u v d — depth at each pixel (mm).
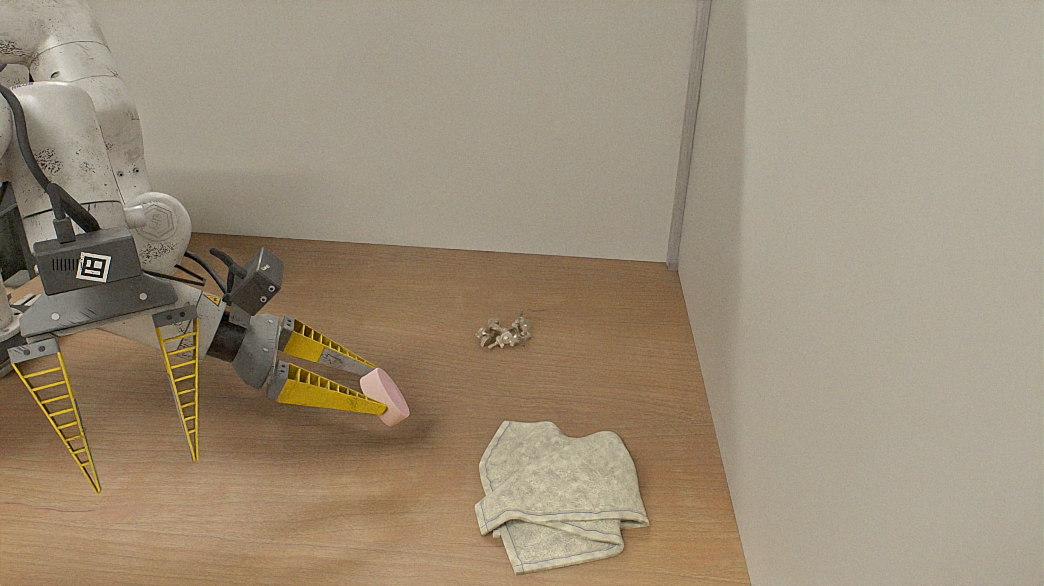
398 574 855
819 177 715
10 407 1103
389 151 1585
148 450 1029
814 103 745
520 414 1132
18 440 1038
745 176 1025
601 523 912
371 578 848
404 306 1420
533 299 1464
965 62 457
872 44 606
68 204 597
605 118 1523
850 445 596
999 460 394
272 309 1392
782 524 758
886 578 517
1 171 650
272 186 1636
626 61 1476
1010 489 383
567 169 1572
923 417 480
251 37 1511
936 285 474
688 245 1480
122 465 1000
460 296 1464
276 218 1665
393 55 1504
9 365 1180
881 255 561
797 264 766
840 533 604
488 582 849
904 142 534
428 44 1491
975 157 438
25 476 975
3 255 3366
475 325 1365
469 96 1526
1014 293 391
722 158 1195
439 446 1058
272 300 1422
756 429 881
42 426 1067
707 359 1208
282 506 944
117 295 675
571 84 1501
